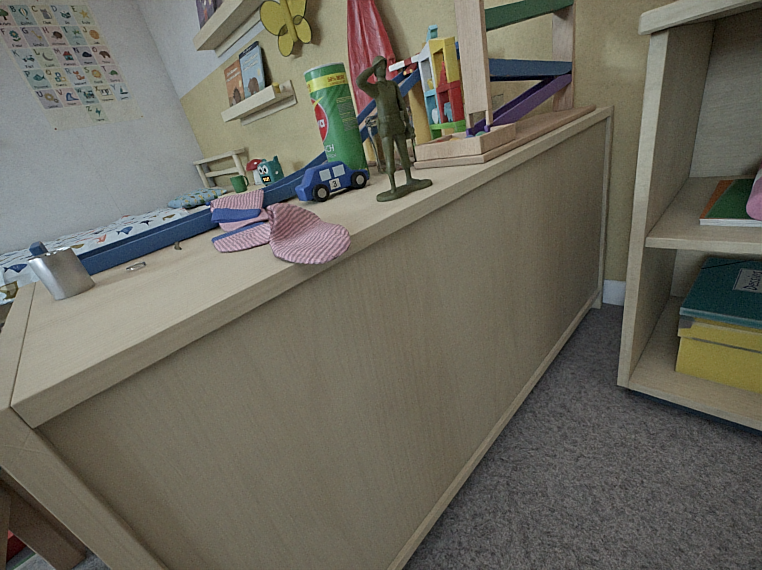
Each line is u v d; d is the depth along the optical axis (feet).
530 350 2.231
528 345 2.194
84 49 6.933
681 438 1.960
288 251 0.958
